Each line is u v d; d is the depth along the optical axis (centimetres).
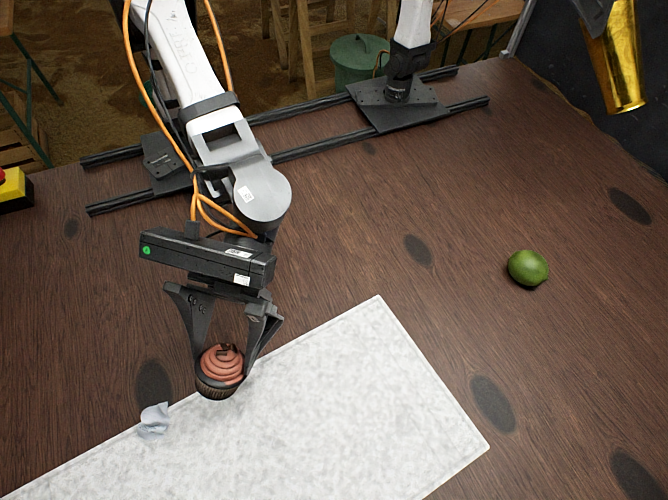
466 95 104.3
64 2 289.7
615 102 55.2
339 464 56.4
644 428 60.1
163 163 83.6
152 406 59.4
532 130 97.1
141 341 66.1
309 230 79.3
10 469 55.6
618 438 59.3
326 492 54.5
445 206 83.4
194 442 57.6
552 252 77.5
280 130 95.4
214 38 267.3
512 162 90.9
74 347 65.3
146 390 61.8
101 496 53.8
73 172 86.7
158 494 54.0
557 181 87.9
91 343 65.8
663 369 65.2
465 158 91.3
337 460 56.7
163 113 70.5
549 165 90.6
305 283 72.7
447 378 63.7
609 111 56.6
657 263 76.5
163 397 61.3
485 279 73.9
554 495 55.1
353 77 184.7
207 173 44.4
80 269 73.4
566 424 60.2
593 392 62.9
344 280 73.2
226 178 42.2
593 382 63.8
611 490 55.6
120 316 68.5
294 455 56.9
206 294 47.3
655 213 83.4
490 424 60.0
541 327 68.8
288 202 38.9
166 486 54.5
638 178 88.9
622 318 70.1
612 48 52.1
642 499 55.1
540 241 78.9
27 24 272.4
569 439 59.1
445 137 95.1
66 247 76.0
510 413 61.0
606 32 51.6
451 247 77.7
